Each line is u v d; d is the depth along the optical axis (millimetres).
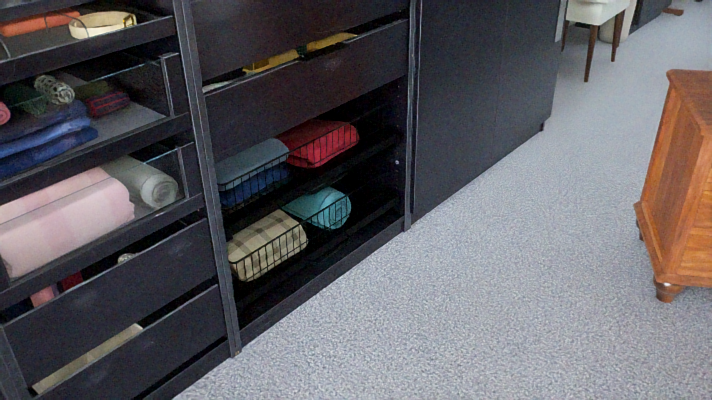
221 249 1499
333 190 1976
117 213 1290
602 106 3007
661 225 1859
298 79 1513
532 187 2384
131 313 1361
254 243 1794
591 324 1753
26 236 1172
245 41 1351
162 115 1326
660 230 1864
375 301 1851
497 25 2115
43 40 1170
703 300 1828
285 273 1745
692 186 1611
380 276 1949
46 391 1262
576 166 2516
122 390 1414
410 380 1594
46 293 1319
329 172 1745
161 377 1494
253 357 1671
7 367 1173
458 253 2042
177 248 1399
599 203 2281
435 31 1845
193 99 1293
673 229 1705
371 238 2001
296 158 1866
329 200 1936
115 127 1280
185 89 1279
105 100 1315
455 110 2090
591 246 2061
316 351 1685
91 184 1302
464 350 1678
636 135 2739
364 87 1718
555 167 2512
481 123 2264
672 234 1709
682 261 1728
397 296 1868
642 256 2010
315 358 1664
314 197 1961
